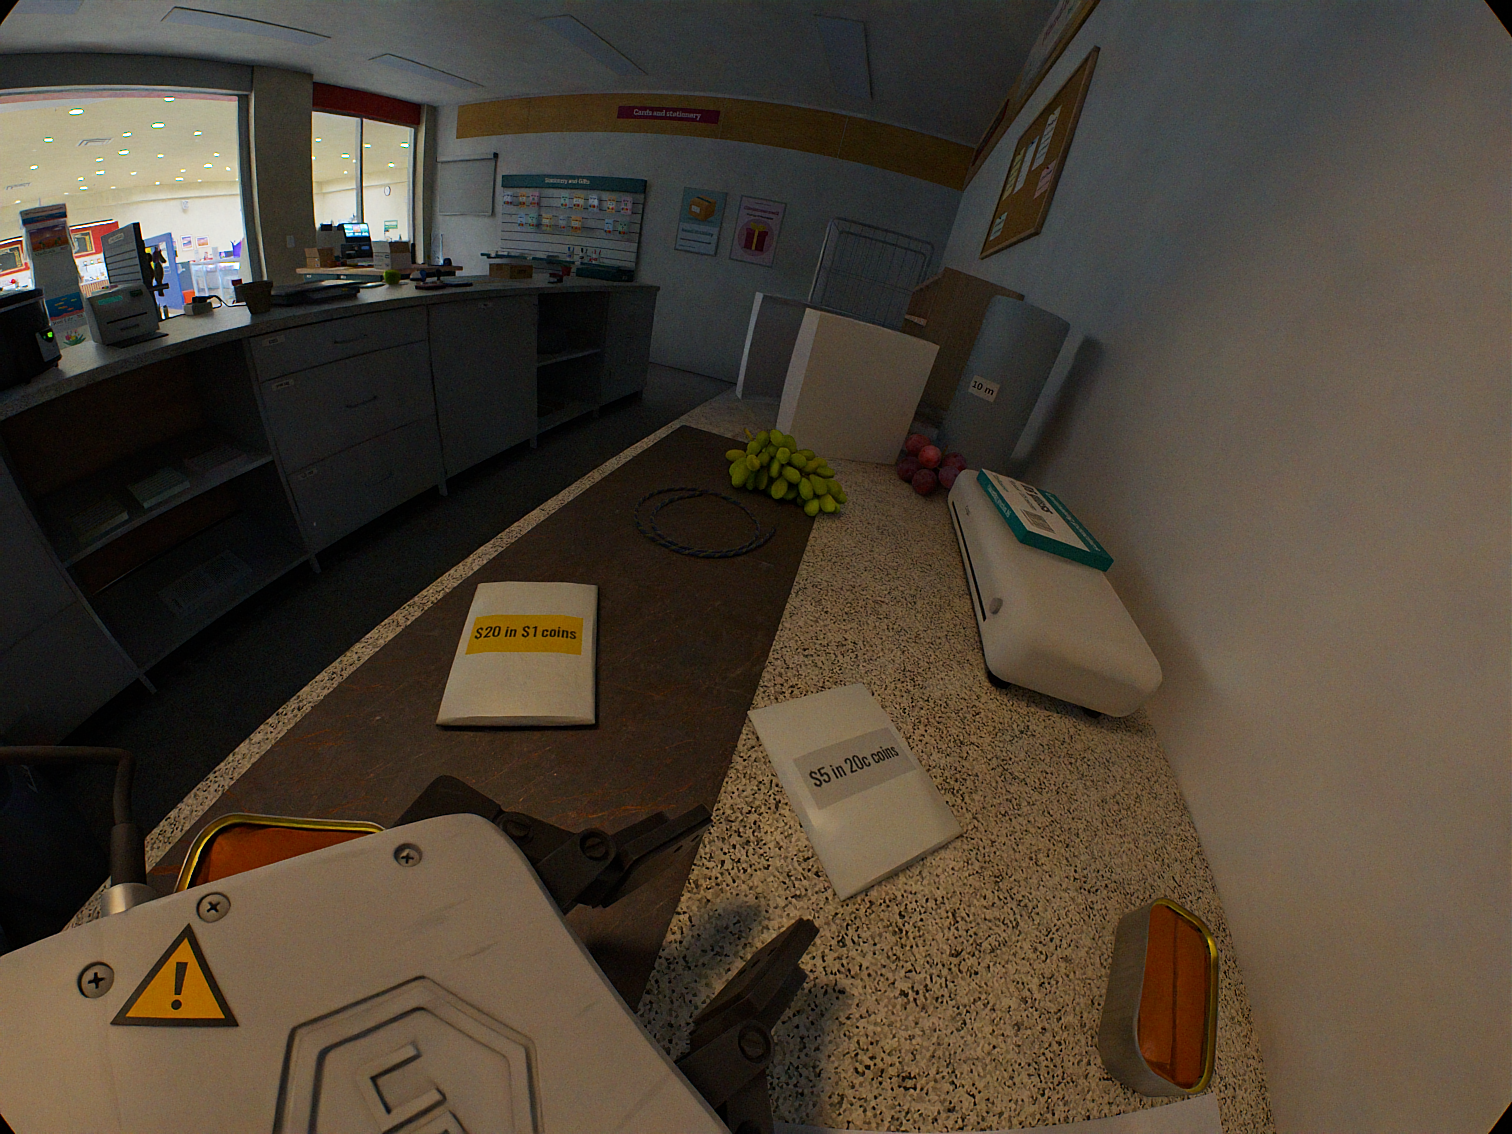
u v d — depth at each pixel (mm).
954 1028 144
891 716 294
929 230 3301
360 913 51
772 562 410
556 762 217
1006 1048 136
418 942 53
